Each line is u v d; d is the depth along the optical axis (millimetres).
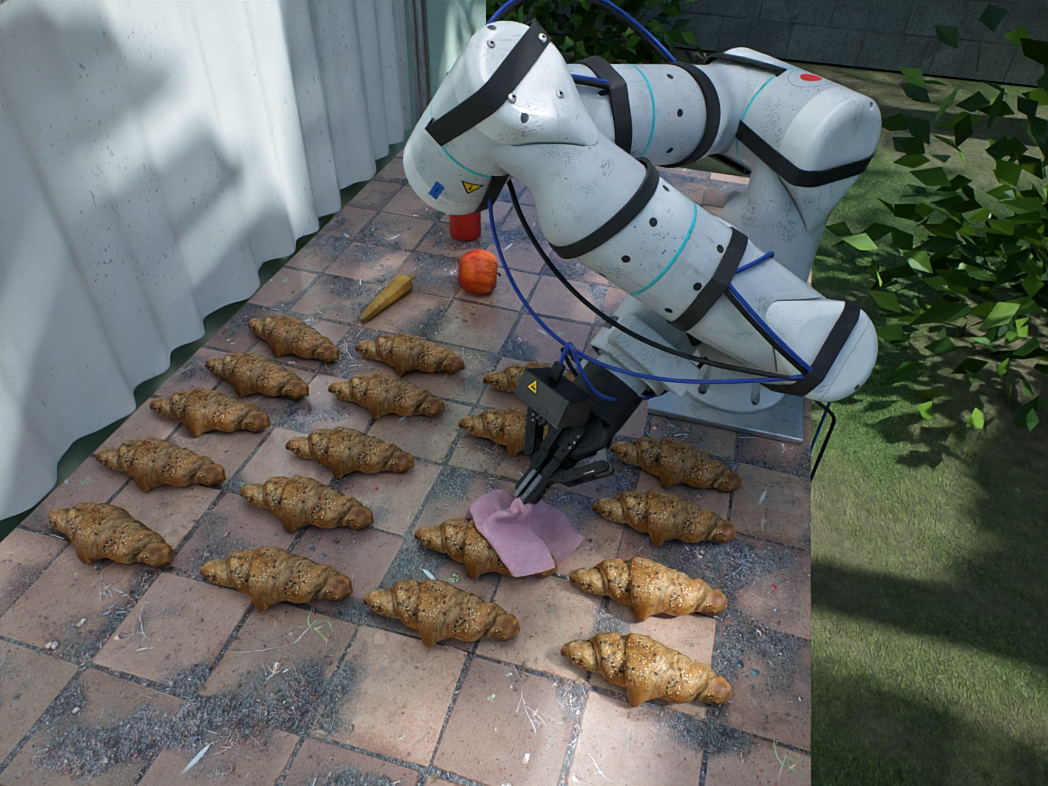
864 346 725
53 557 851
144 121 989
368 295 1261
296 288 1271
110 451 936
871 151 841
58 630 783
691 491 951
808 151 795
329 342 1117
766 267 708
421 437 1010
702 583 807
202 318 1196
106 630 784
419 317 1218
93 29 867
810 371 708
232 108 1152
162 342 1089
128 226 996
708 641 793
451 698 739
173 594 818
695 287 688
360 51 1453
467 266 1222
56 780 673
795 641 796
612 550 878
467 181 690
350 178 1558
